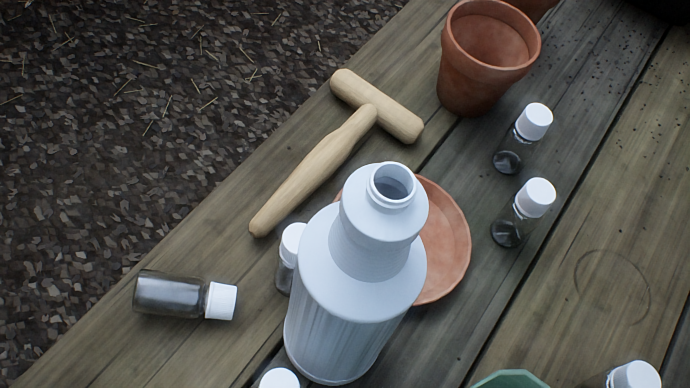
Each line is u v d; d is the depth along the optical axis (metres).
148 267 0.519
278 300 0.521
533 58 0.586
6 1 1.770
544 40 0.747
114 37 1.764
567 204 0.636
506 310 0.562
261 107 1.711
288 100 1.740
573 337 0.546
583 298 0.568
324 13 1.948
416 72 0.686
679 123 0.708
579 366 0.533
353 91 0.621
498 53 0.655
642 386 0.443
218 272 0.526
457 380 0.509
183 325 0.498
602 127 0.686
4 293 1.337
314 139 0.616
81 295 1.361
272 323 0.510
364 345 0.395
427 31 0.724
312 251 0.358
